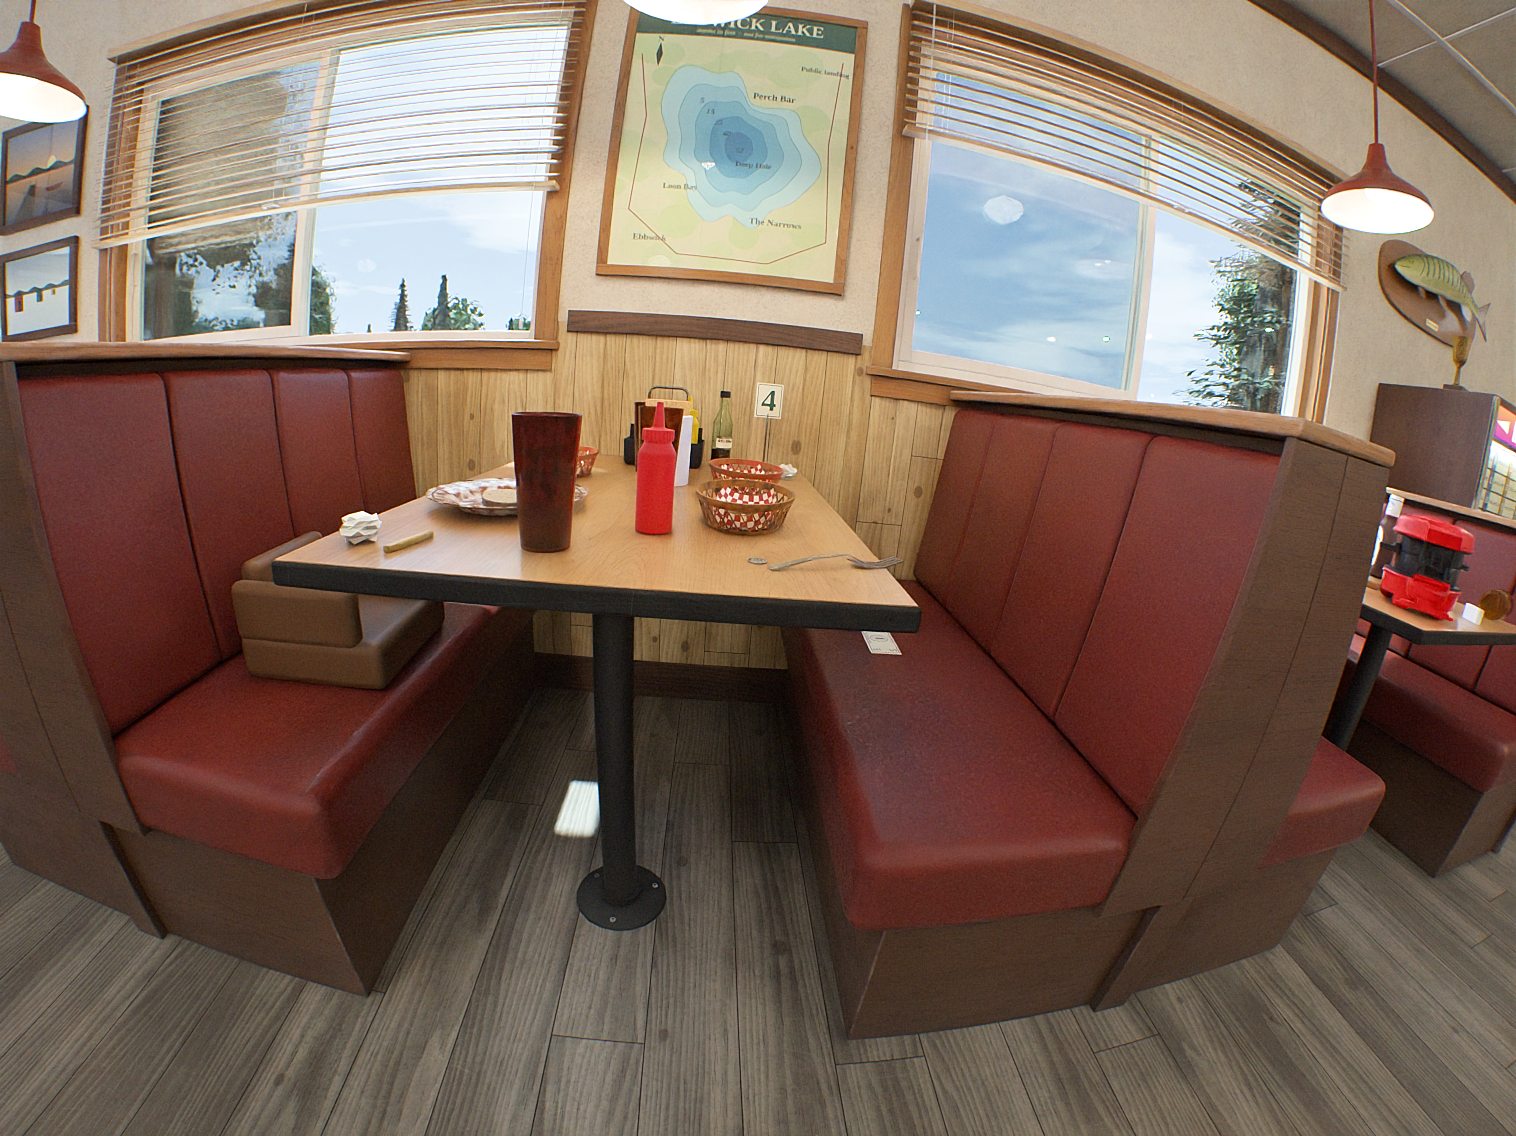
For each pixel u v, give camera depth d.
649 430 0.760
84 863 0.611
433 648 1.014
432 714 0.936
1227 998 0.799
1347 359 1.686
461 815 1.182
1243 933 0.843
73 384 0.482
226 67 1.145
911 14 1.279
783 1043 0.783
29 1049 0.372
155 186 1.132
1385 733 1.243
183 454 0.710
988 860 0.663
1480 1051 0.515
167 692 0.663
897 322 1.642
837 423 1.649
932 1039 0.794
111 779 0.535
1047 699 0.974
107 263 1.213
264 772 0.599
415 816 0.960
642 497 0.783
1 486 0.402
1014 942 0.745
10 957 0.465
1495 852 1.000
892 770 0.817
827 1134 0.633
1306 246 1.633
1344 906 0.962
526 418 1.573
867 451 1.679
